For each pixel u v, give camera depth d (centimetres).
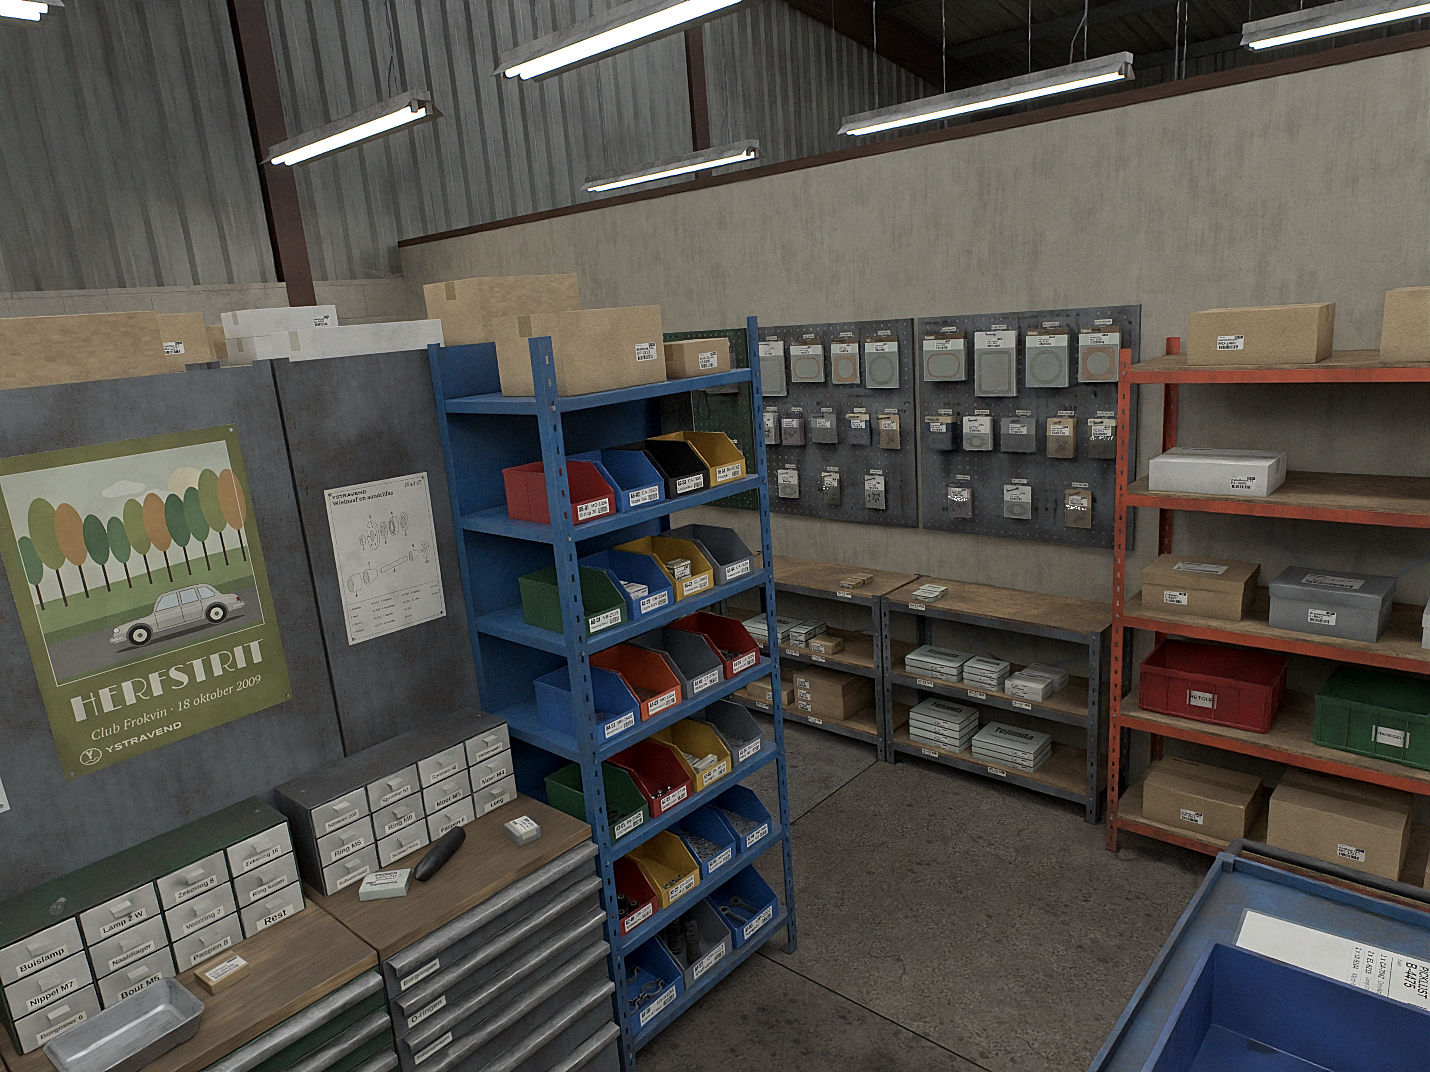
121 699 191.6
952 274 385.5
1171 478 302.4
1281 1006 137.1
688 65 839.4
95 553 185.4
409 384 231.7
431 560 241.3
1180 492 301.3
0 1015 176.7
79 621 184.6
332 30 604.8
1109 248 342.8
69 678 184.4
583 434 272.8
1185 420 339.1
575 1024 234.2
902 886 332.3
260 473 207.5
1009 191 362.2
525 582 237.8
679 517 526.6
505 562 257.2
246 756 211.8
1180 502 299.3
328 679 224.0
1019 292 368.7
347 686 227.8
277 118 582.8
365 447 225.0
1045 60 1184.1
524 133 719.3
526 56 369.9
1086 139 339.5
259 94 573.6
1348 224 294.3
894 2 1005.5
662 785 268.2
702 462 252.7
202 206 559.4
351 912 203.7
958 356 384.4
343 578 224.2
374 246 640.1
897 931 309.1
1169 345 336.3
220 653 205.1
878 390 419.2
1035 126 350.2
